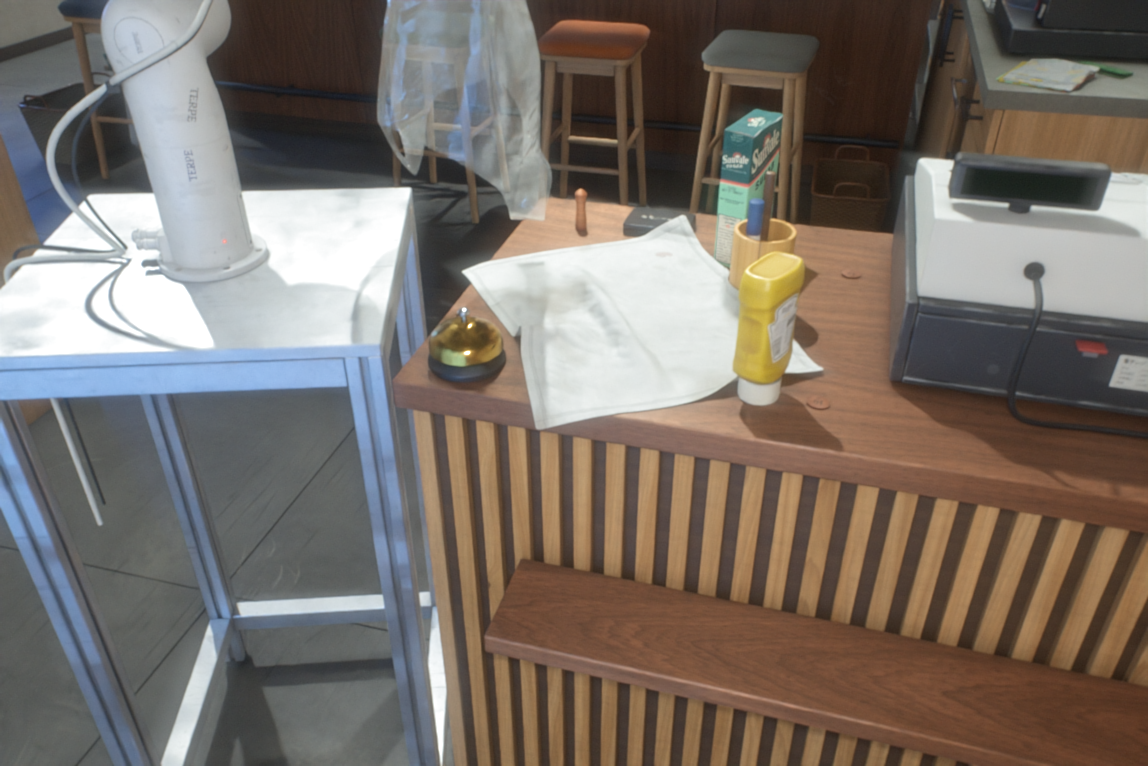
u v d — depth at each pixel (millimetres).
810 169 3863
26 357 976
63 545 1146
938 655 981
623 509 1022
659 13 3685
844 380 984
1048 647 978
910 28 3475
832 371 998
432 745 1369
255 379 1011
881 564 962
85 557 2083
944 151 3003
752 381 923
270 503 2229
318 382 1018
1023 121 2049
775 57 2966
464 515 1090
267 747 1682
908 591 989
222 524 2169
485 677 1252
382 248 1188
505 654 1008
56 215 3625
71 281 1113
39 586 1148
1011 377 864
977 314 907
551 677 1205
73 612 1175
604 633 1005
